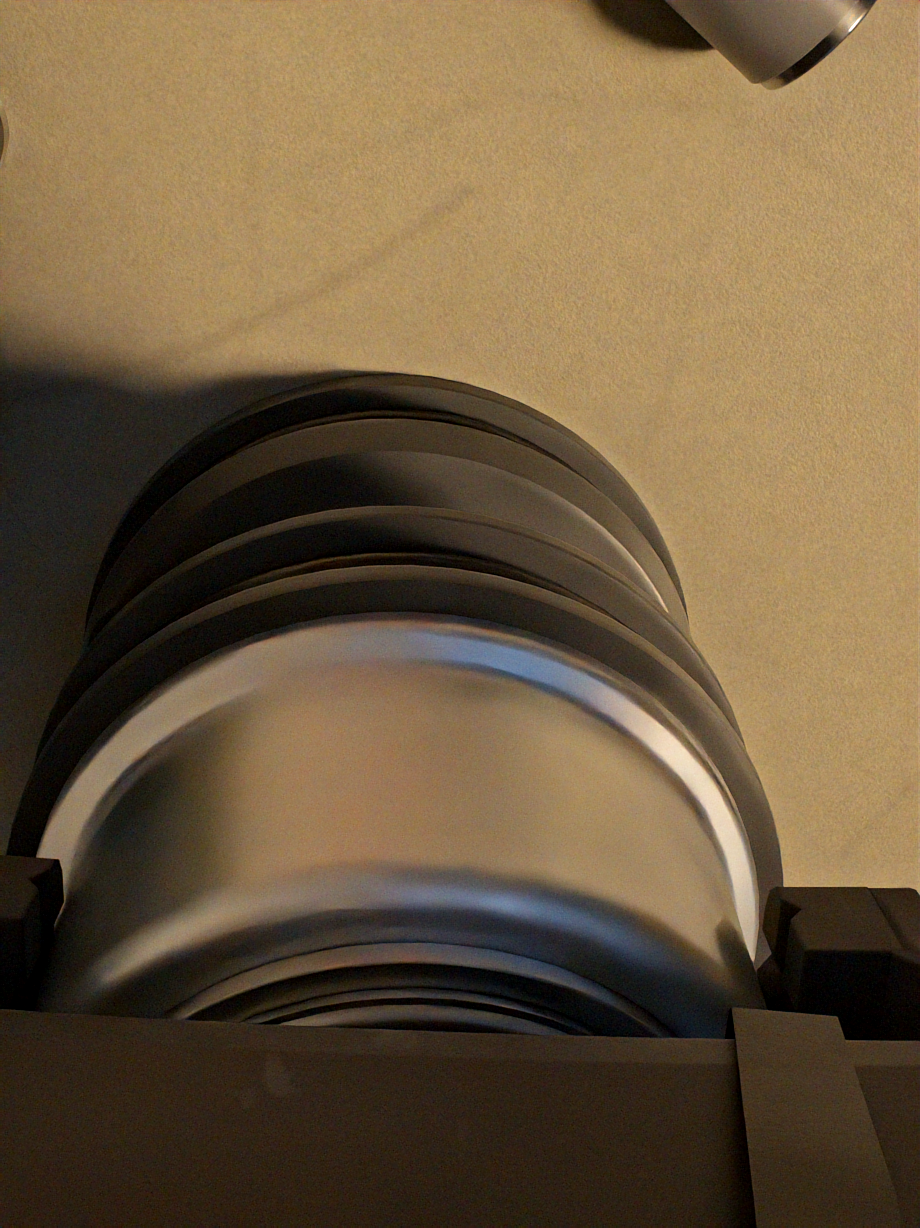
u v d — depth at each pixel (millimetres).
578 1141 104
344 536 190
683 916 150
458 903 140
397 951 139
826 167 227
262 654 173
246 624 175
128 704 179
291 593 174
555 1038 118
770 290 235
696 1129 106
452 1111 106
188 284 230
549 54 219
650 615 196
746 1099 101
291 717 165
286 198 226
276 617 175
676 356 238
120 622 194
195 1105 105
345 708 165
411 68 219
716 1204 98
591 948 142
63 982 148
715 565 253
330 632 173
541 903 141
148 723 175
